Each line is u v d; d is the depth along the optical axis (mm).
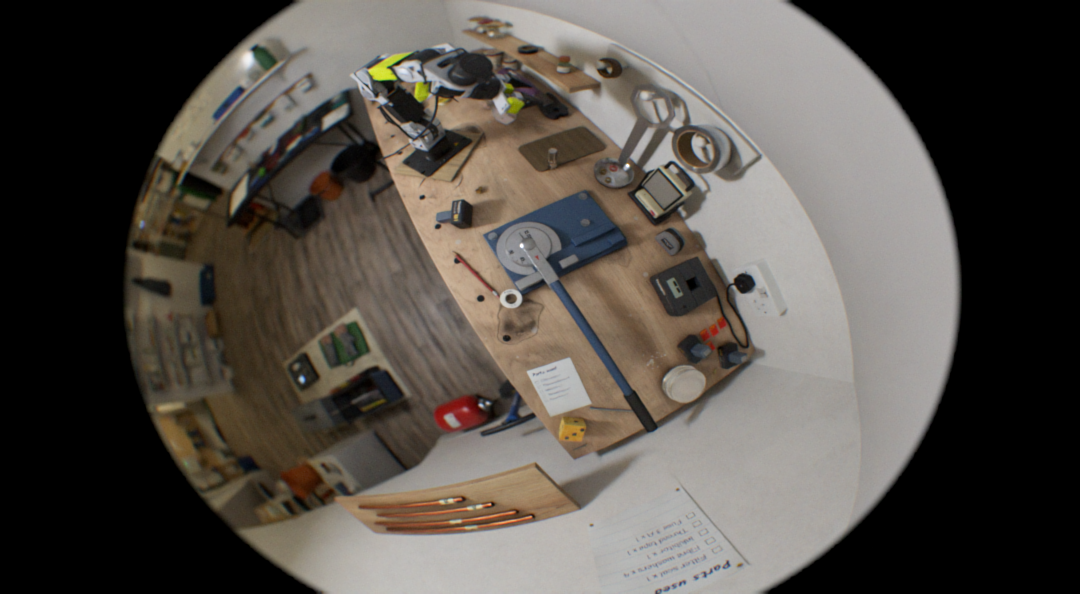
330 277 1478
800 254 334
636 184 654
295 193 1417
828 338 317
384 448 1295
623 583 129
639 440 612
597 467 568
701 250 635
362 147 1204
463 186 653
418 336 1441
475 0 383
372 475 1002
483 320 617
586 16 197
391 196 1534
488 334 614
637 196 624
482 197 649
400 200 1530
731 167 364
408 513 386
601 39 337
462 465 876
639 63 326
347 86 848
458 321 1450
